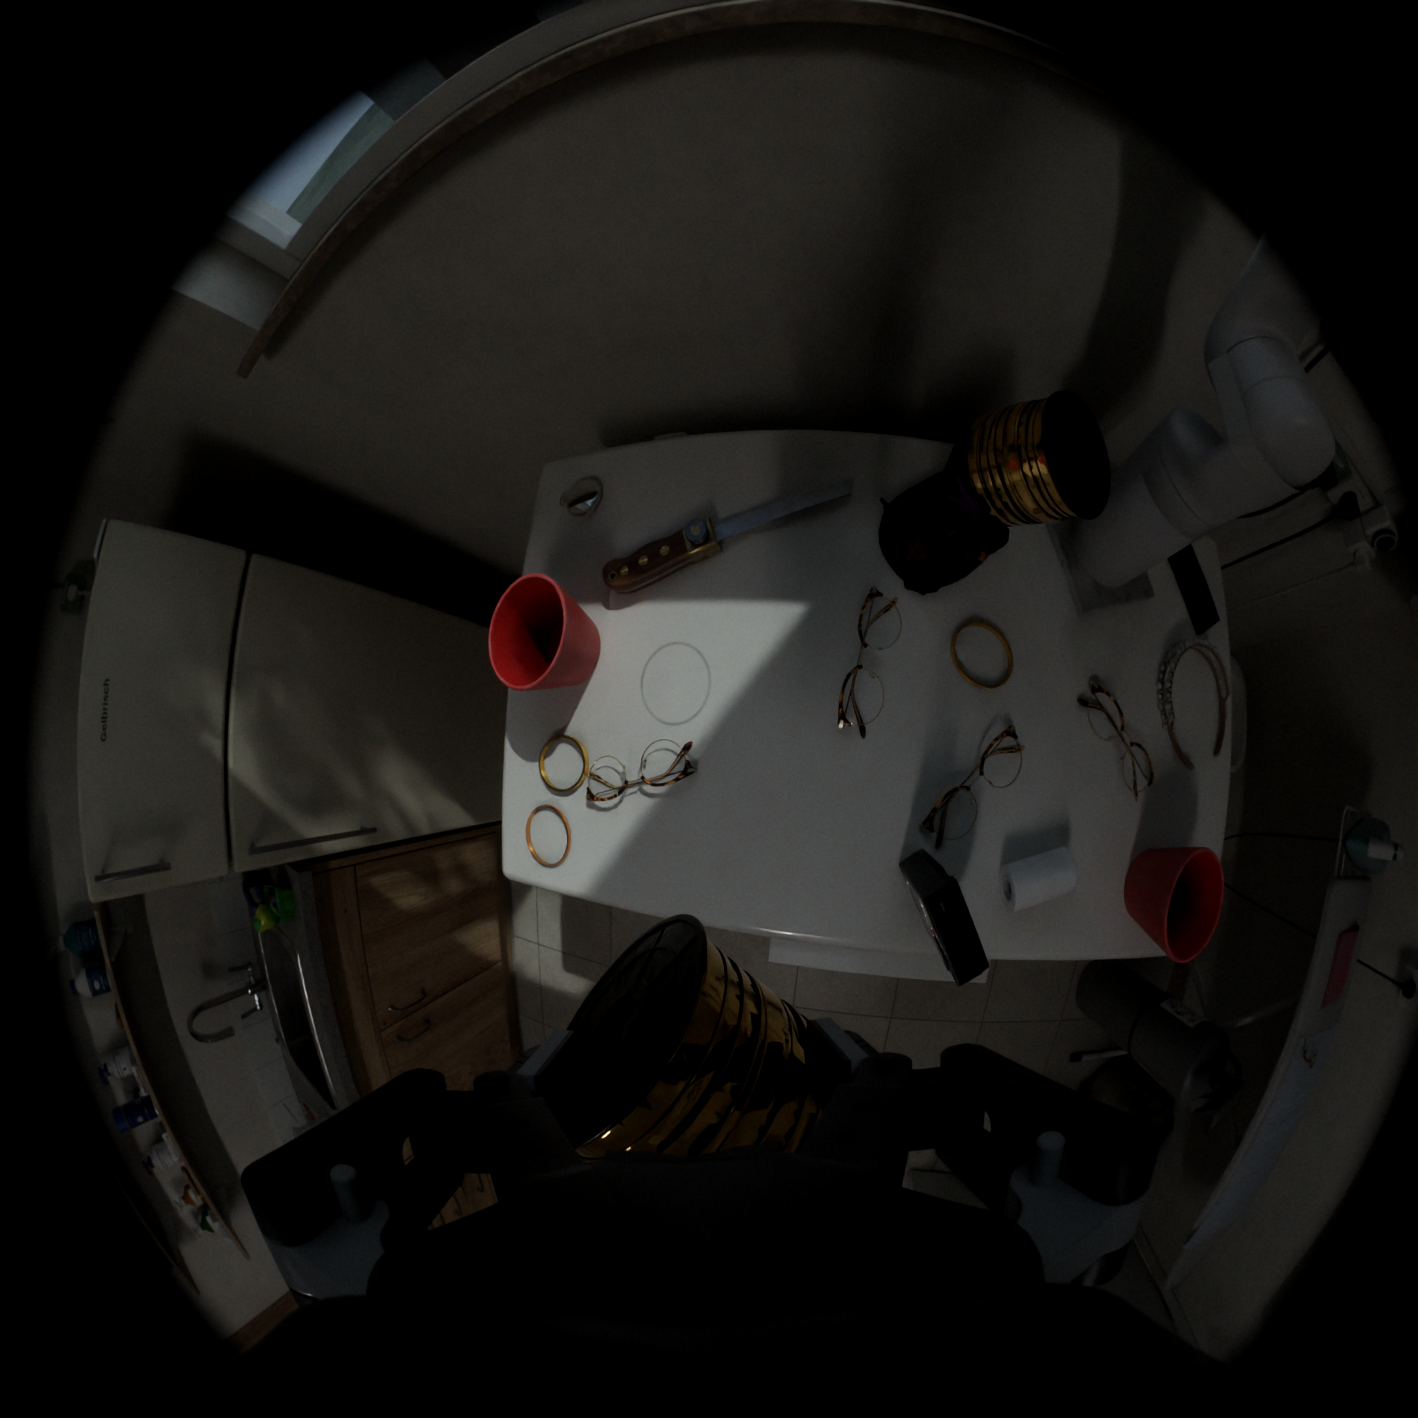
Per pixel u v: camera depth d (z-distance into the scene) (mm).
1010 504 251
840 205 214
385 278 200
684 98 98
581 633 410
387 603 760
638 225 248
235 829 422
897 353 412
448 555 1113
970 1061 76
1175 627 329
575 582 475
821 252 280
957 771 400
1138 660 346
